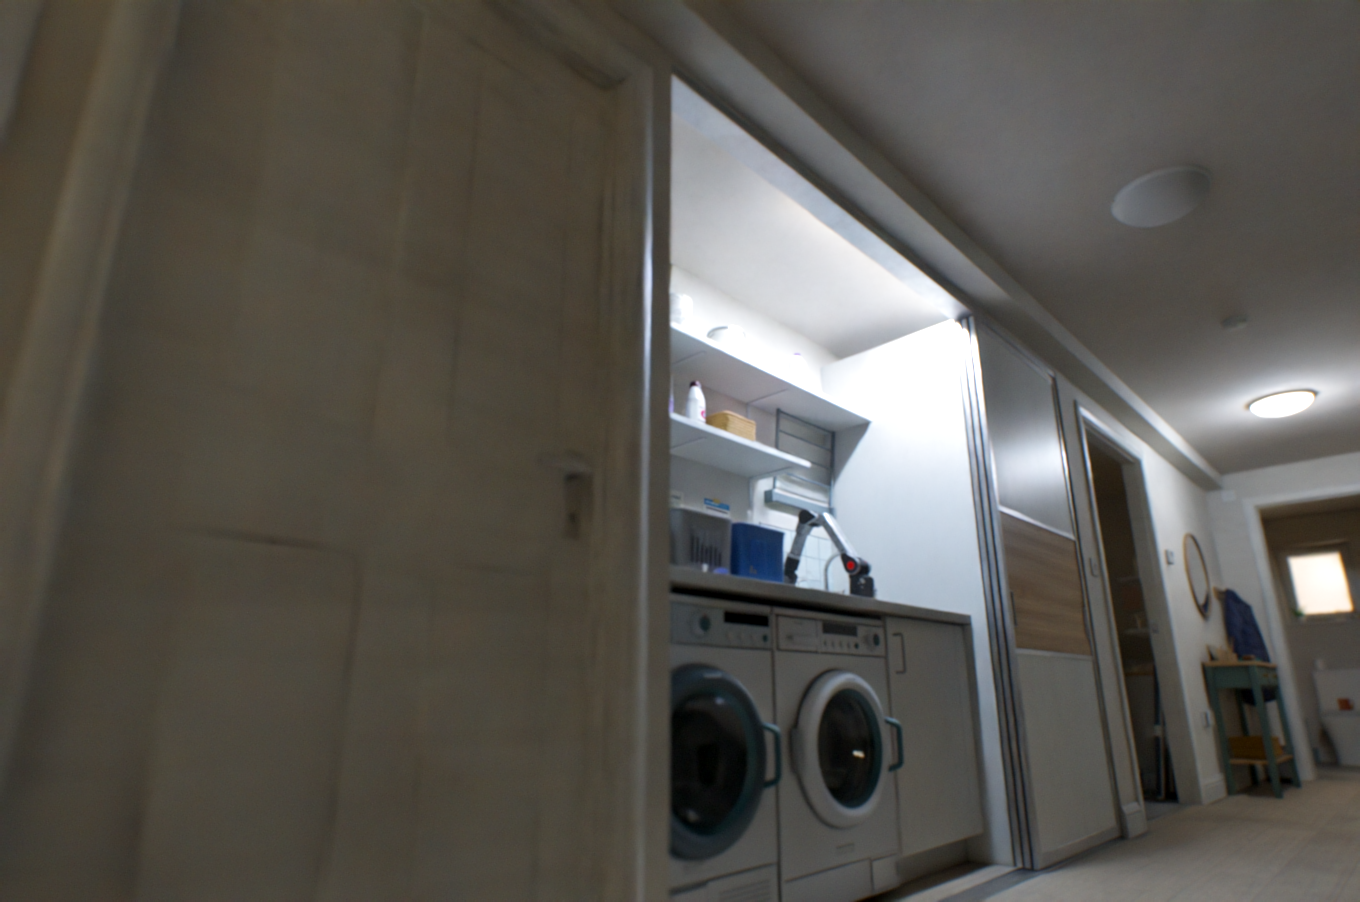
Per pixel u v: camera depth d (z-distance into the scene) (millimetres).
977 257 2937
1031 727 2783
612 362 1607
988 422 3054
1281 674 5573
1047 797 2762
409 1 1463
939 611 2789
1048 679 2992
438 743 1210
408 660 1206
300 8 1290
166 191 1081
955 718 2799
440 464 1308
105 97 983
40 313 889
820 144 2263
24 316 891
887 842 2336
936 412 3254
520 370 1474
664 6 1809
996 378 3240
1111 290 3306
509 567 1367
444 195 1425
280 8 1268
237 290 1130
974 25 1999
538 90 1667
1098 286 3273
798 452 3467
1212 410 4702
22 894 836
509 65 1613
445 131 1456
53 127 949
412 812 1163
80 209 939
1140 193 2602
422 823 1167
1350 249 3015
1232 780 4593
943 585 3078
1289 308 3471
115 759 916
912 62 2114
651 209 1766
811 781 2071
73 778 885
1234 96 2242
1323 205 2743
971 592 2991
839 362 3675
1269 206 2747
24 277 898
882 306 3427
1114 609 6444
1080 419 3918
